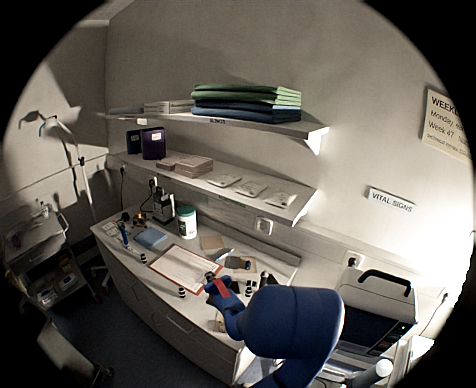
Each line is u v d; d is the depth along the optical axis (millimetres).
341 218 849
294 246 972
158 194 1279
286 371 216
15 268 845
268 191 822
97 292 1726
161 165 982
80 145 1566
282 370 224
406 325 340
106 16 1063
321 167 821
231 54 820
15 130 921
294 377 197
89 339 1249
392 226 715
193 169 876
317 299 199
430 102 442
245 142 980
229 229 1238
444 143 462
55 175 1381
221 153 1084
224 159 1088
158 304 955
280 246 1098
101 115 1643
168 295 863
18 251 903
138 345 1338
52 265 1527
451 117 402
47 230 1170
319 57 630
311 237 901
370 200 741
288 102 620
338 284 517
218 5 714
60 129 1326
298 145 842
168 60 1024
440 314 615
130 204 1939
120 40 1186
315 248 909
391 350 872
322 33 571
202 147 1140
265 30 684
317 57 635
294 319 181
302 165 867
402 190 644
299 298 199
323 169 820
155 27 963
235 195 779
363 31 475
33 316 643
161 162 996
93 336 1289
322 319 181
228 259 1097
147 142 1059
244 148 996
